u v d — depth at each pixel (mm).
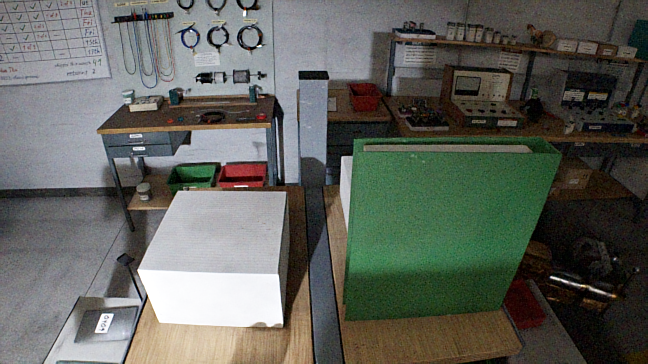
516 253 509
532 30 2588
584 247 1938
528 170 434
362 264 498
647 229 2920
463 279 529
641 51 2607
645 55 2573
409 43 2695
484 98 2627
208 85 2713
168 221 570
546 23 2665
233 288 499
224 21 2477
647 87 2962
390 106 2684
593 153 2502
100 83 2625
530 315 1104
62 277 2295
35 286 2203
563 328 1058
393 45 2650
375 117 2372
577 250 1939
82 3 2292
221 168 2880
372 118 2374
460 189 442
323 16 2547
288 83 2790
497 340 529
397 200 445
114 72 2595
